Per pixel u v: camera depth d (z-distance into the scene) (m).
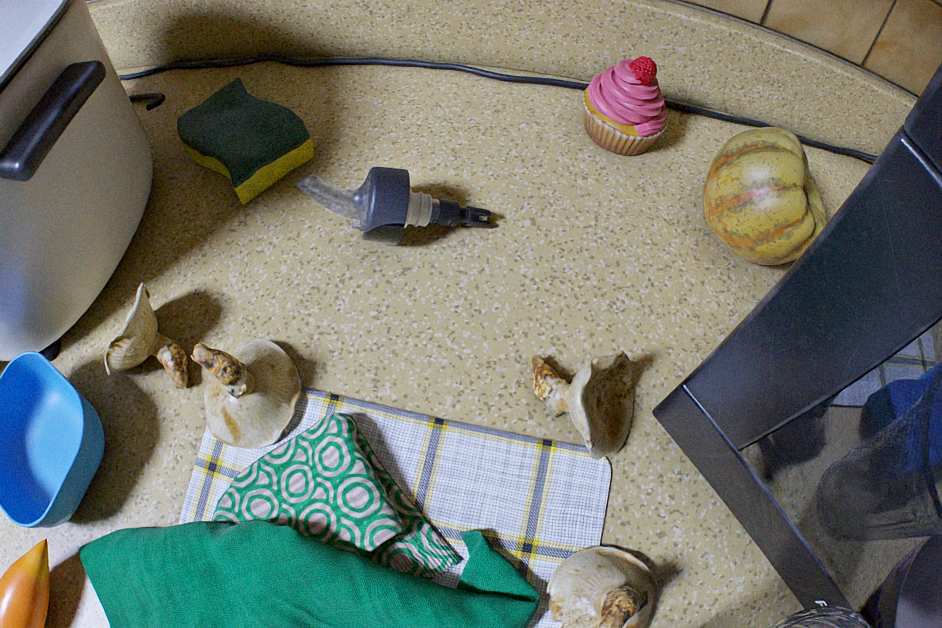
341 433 0.278
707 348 0.326
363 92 0.416
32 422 0.281
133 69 0.448
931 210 0.096
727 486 0.257
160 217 0.362
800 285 0.154
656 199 0.375
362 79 0.424
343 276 0.342
